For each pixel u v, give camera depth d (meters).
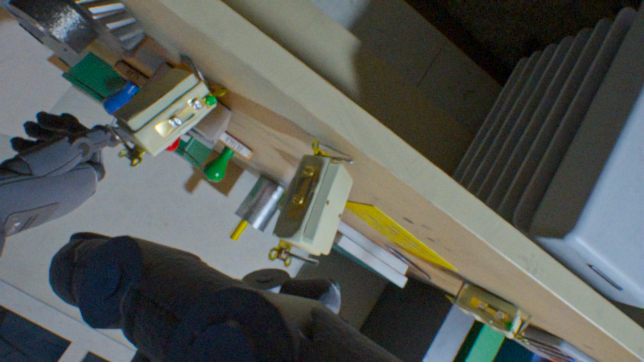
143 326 0.055
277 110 0.259
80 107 0.747
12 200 0.224
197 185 0.806
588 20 0.784
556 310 0.308
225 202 0.821
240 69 0.226
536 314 0.372
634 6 0.705
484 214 0.254
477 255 0.297
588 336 0.325
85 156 0.280
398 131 0.879
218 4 0.210
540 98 0.730
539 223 0.511
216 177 0.469
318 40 0.832
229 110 0.338
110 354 0.746
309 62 0.824
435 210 0.254
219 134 0.387
